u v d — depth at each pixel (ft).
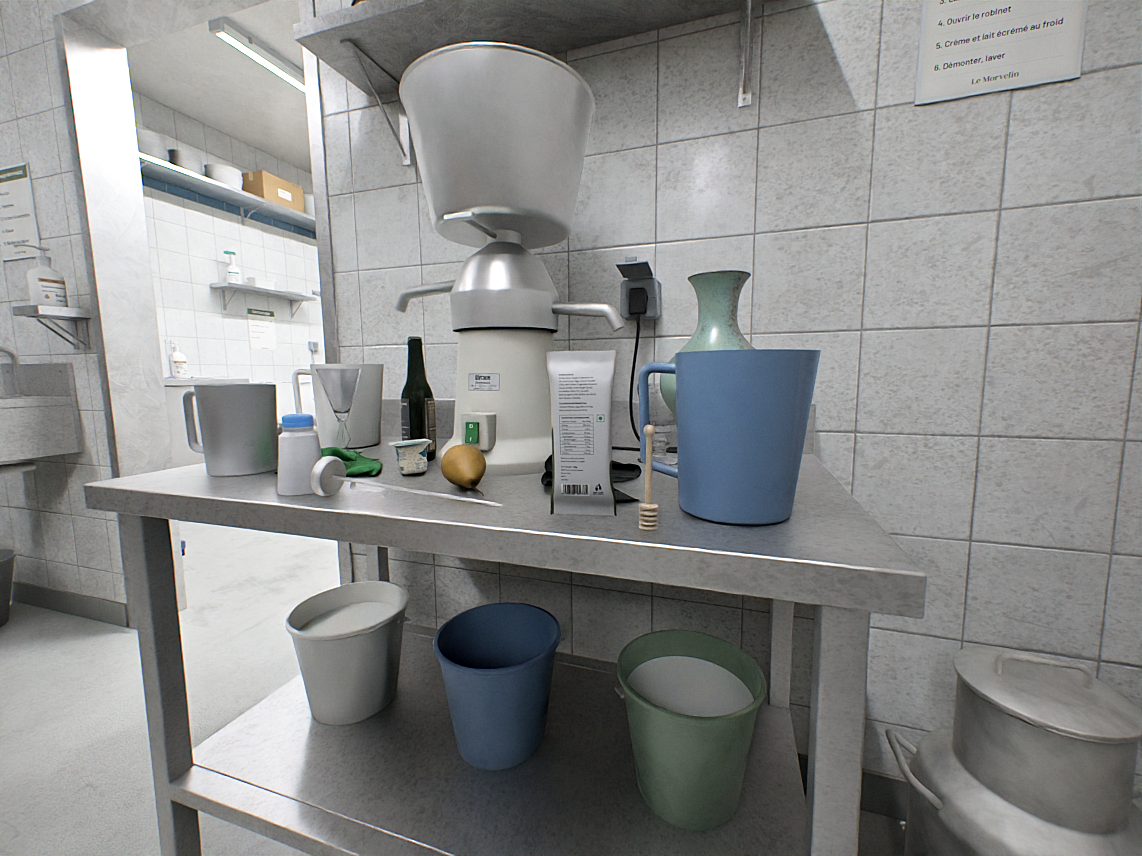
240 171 12.628
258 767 2.699
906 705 3.165
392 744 2.848
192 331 11.613
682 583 1.476
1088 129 2.580
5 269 5.787
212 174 11.413
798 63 2.965
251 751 2.813
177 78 9.983
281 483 2.130
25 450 5.242
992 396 2.836
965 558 2.968
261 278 12.702
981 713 2.208
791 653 3.079
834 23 2.885
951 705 3.082
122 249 5.469
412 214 3.946
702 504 1.706
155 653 2.527
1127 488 2.689
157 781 2.635
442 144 2.341
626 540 1.528
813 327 3.094
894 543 1.485
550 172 2.421
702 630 3.548
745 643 3.457
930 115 2.786
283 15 8.240
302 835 2.308
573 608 3.869
